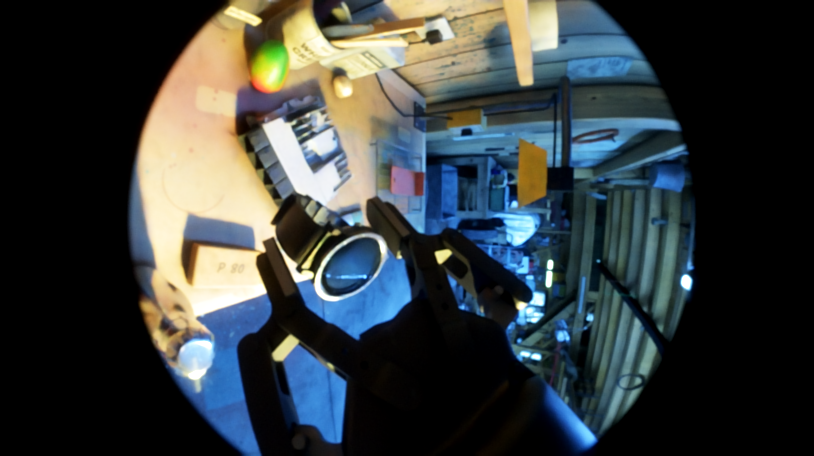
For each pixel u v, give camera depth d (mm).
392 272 2557
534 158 496
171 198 306
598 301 7436
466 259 132
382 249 150
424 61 784
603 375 6100
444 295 111
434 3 514
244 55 378
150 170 275
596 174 3117
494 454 60
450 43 676
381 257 154
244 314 1209
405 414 83
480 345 104
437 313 105
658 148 1349
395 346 99
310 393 1614
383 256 154
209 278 335
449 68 826
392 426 80
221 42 338
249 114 402
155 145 277
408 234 138
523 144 503
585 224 7431
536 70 802
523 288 123
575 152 2248
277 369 101
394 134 837
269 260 119
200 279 324
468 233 4344
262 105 422
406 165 924
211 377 1032
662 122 767
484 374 97
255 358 86
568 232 8694
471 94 1046
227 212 382
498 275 128
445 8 530
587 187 6205
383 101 767
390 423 81
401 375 85
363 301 2137
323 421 1721
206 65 325
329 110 570
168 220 303
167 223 302
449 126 896
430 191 2244
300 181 465
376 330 103
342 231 127
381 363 89
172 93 286
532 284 7109
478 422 82
